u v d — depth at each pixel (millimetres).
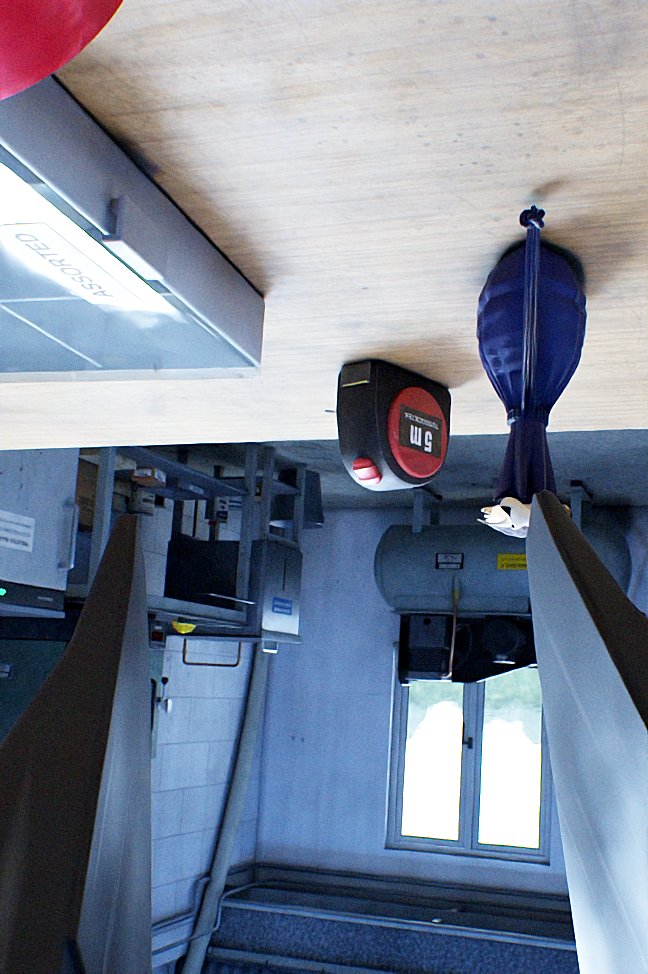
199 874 5456
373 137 359
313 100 339
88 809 119
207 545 4715
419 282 484
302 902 5515
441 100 335
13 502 3221
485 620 5422
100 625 141
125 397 708
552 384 458
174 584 4739
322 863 5917
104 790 125
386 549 5322
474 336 553
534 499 169
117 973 131
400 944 5180
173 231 413
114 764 132
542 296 435
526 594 5109
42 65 192
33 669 3602
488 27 297
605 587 152
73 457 3498
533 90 327
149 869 159
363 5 290
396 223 424
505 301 441
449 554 5200
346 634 6081
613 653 142
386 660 5978
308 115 348
